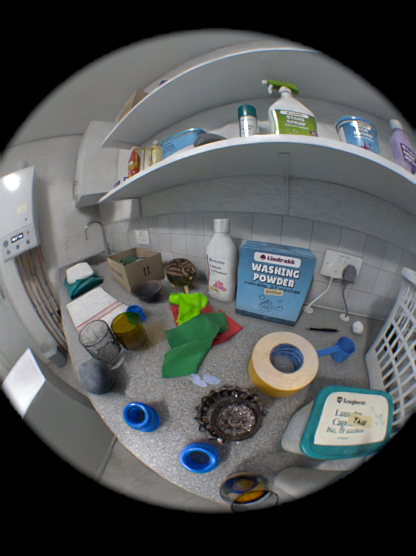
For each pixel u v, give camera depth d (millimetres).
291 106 124
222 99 238
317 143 112
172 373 234
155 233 706
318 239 350
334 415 56
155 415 131
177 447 87
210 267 459
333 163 148
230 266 417
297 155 172
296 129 156
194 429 126
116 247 1067
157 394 185
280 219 391
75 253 964
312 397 152
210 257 440
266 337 274
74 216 856
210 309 420
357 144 84
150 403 163
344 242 304
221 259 415
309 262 273
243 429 84
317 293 407
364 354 186
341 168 152
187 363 260
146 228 732
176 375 231
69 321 305
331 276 336
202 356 275
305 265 280
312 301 394
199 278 645
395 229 170
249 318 400
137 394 174
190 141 272
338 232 306
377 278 257
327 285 378
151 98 180
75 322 303
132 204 742
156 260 584
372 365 130
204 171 347
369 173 105
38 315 553
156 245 737
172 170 310
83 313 355
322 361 224
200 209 527
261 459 60
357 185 190
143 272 537
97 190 641
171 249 685
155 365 249
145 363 249
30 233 357
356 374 150
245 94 198
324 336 293
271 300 352
